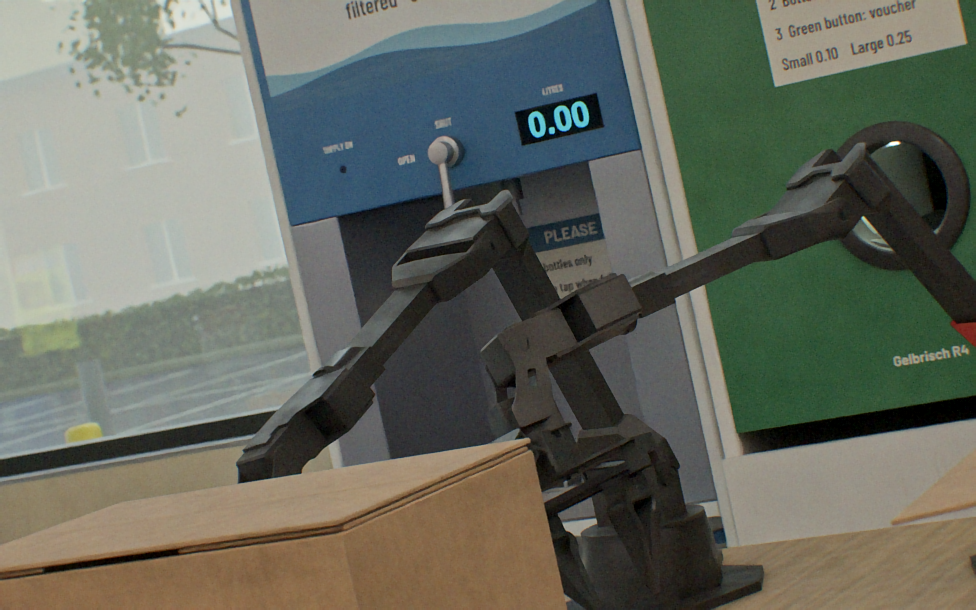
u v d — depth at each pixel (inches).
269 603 55.81
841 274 118.44
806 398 120.19
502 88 137.65
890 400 118.19
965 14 113.76
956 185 114.59
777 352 120.55
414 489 57.81
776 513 120.94
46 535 65.33
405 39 140.02
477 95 138.44
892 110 116.08
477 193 155.23
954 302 78.62
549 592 62.99
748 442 123.44
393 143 141.38
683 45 120.52
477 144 138.88
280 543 55.42
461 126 139.19
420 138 140.51
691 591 87.10
